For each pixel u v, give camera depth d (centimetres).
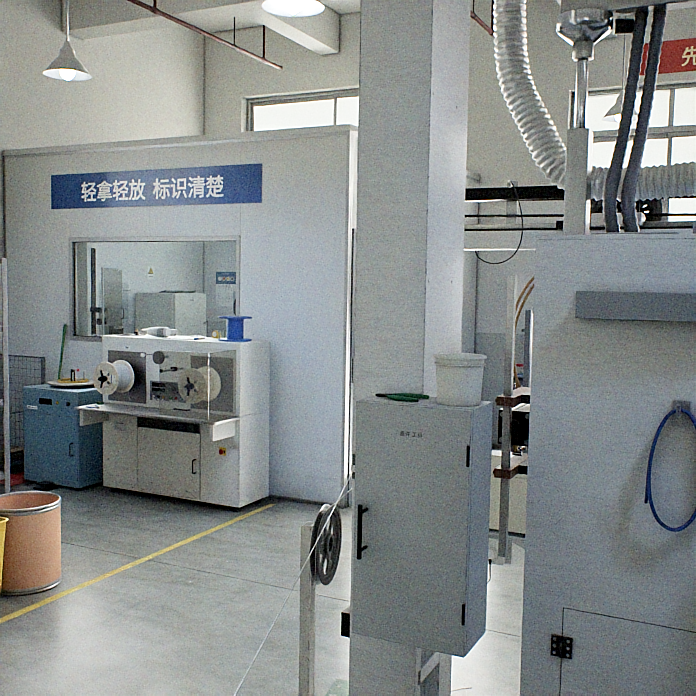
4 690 344.1
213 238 667.5
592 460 207.3
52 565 457.8
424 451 201.7
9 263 770.7
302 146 626.8
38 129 801.0
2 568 445.2
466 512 198.0
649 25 797.2
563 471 210.7
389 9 217.1
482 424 204.2
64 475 672.0
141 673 361.1
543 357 211.1
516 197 293.6
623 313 196.5
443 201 225.6
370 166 222.3
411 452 203.3
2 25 758.0
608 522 206.5
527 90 248.1
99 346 728.6
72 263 737.0
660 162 815.8
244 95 1002.8
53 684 349.9
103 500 642.5
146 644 389.9
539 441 212.9
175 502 640.5
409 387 221.4
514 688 353.6
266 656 379.7
